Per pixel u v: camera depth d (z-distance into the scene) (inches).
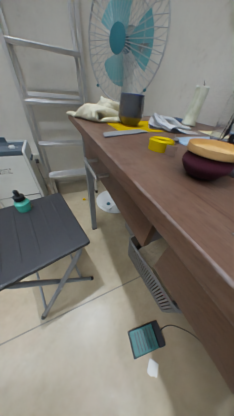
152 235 8.93
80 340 21.65
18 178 32.74
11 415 16.28
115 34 20.50
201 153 5.02
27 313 23.59
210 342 5.59
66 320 23.35
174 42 25.04
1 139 32.20
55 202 20.29
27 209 18.06
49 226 16.68
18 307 24.11
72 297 25.99
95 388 18.29
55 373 18.94
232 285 2.68
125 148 8.65
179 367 20.41
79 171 45.52
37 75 33.80
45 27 29.53
